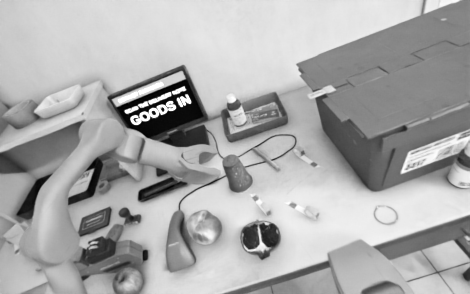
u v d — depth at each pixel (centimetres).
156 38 83.8
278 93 106.8
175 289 61.0
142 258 68.5
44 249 39.8
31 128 75.7
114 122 52.2
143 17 79.0
